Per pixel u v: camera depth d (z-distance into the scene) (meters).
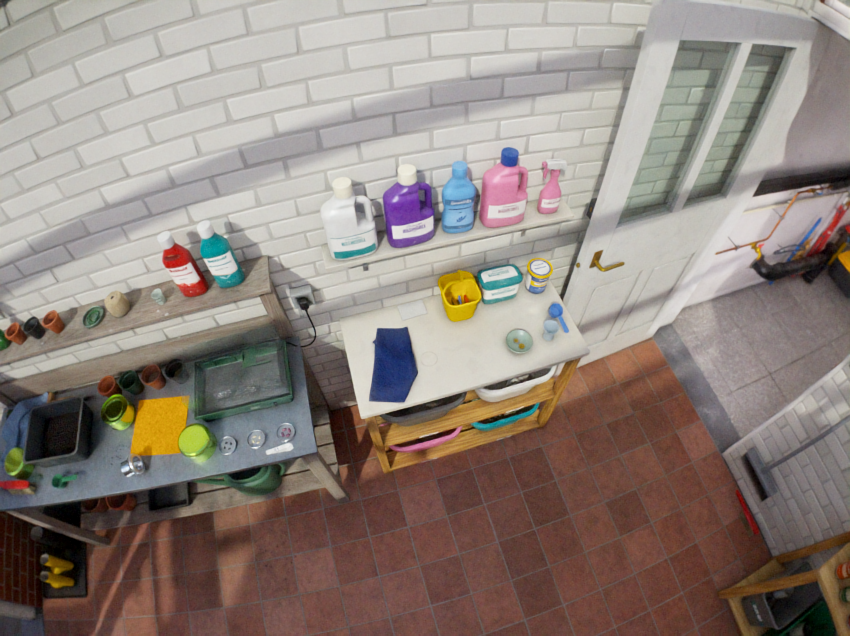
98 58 0.827
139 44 0.844
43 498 1.363
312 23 0.951
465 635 1.809
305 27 0.951
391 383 1.681
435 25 1.033
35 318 1.286
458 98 1.227
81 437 1.453
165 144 1.070
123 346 1.620
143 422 1.575
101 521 1.918
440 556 2.043
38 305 1.317
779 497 1.816
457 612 1.876
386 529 2.130
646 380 2.579
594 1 1.061
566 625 1.806
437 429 2.007
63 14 0.710
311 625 1.841
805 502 1.638
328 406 2.424
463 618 1.858
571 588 1.911
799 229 2.540
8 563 1.631
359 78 1.101
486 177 1.415
